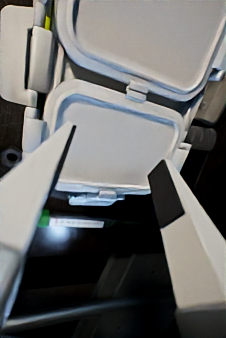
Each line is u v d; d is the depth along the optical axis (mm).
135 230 449
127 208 405
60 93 101
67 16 86
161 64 115
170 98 128
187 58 119
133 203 404
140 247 490
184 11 106
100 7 92
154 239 495
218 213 485
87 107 111
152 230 445
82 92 104
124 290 682
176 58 117
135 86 112
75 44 93
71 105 108
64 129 66
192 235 52
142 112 124
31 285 613
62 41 91
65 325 870
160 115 128
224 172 462
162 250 535
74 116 111
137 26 101
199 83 128
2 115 242
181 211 57
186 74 124
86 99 109
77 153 123
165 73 119
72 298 1491
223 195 482
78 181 133
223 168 459
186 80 126
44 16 89
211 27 116
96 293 769
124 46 103
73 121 112
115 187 144
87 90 105
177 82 125
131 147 136
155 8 100
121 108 119
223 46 121
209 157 422
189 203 60
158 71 117
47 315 464
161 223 65
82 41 95
